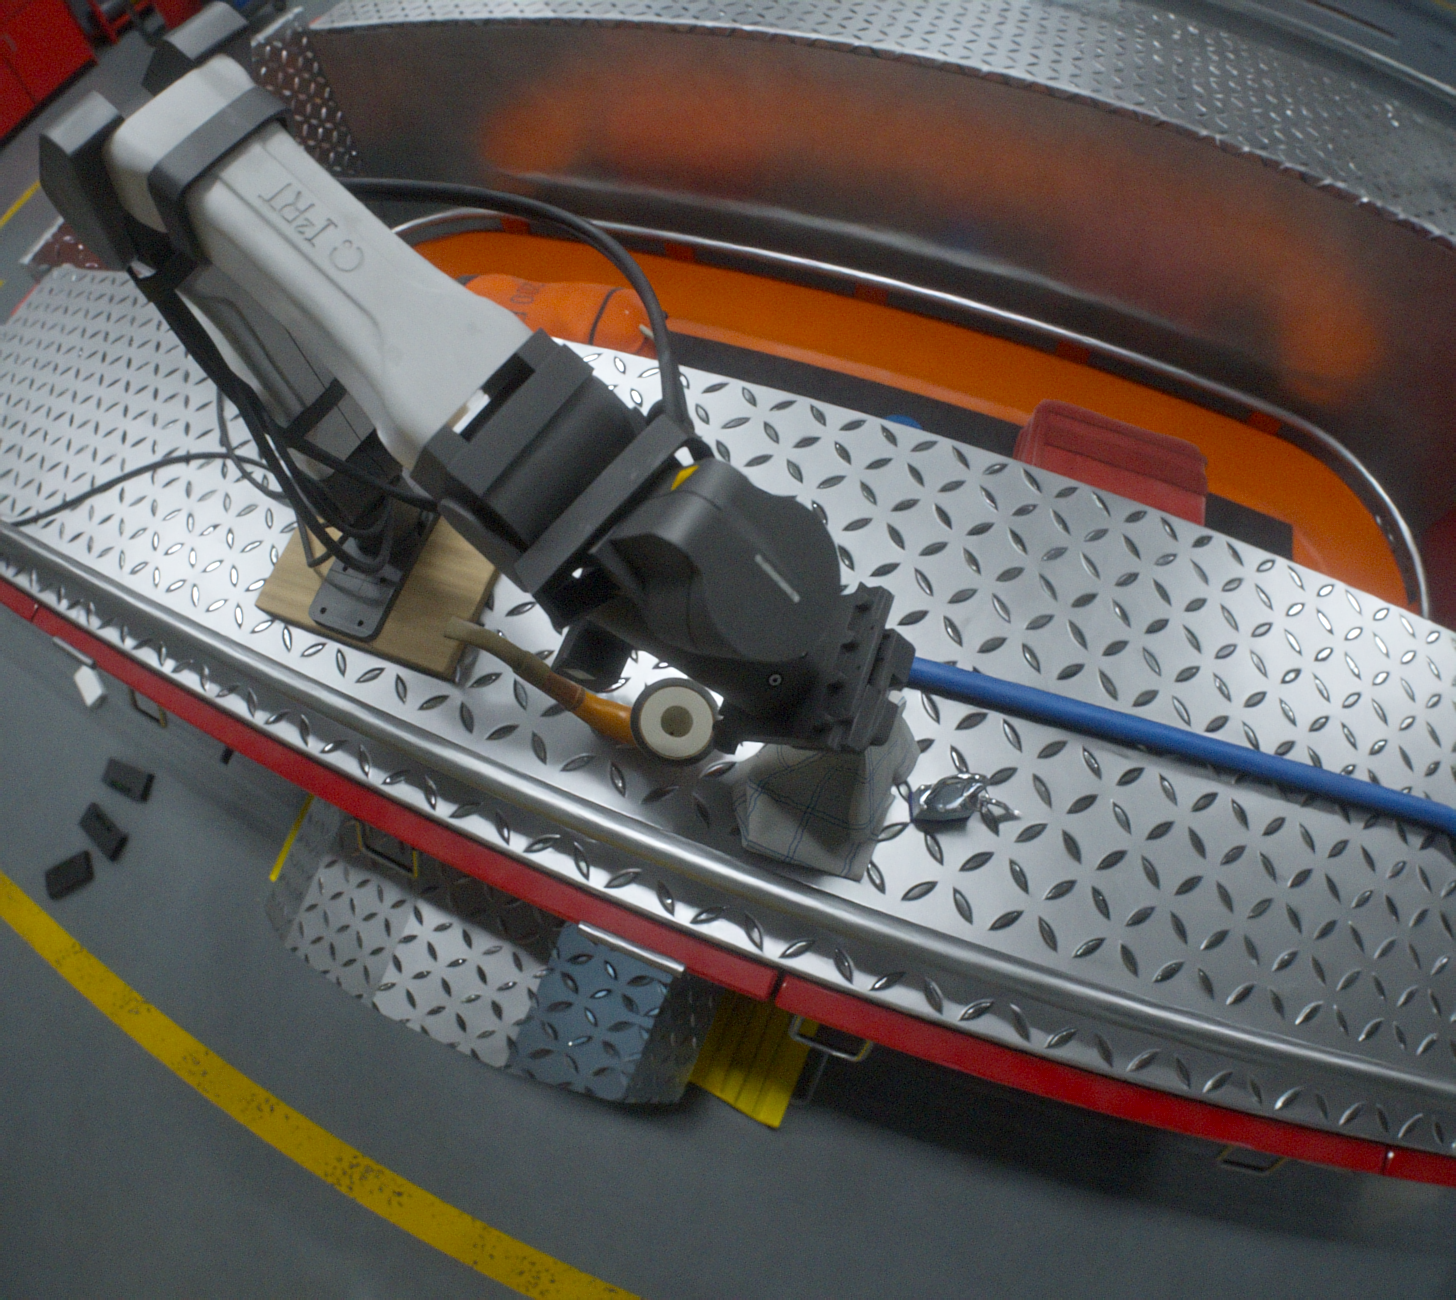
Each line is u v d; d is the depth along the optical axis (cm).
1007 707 54.4
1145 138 88.8
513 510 28.4
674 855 45.5
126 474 72.0
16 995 147.7
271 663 52.9
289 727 59.4
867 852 52.1
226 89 22.8
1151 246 103.8
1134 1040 45.4
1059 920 49.2
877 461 64.6
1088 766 53.2
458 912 89.1
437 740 49.6
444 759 49.0
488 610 62.0
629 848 46.2
